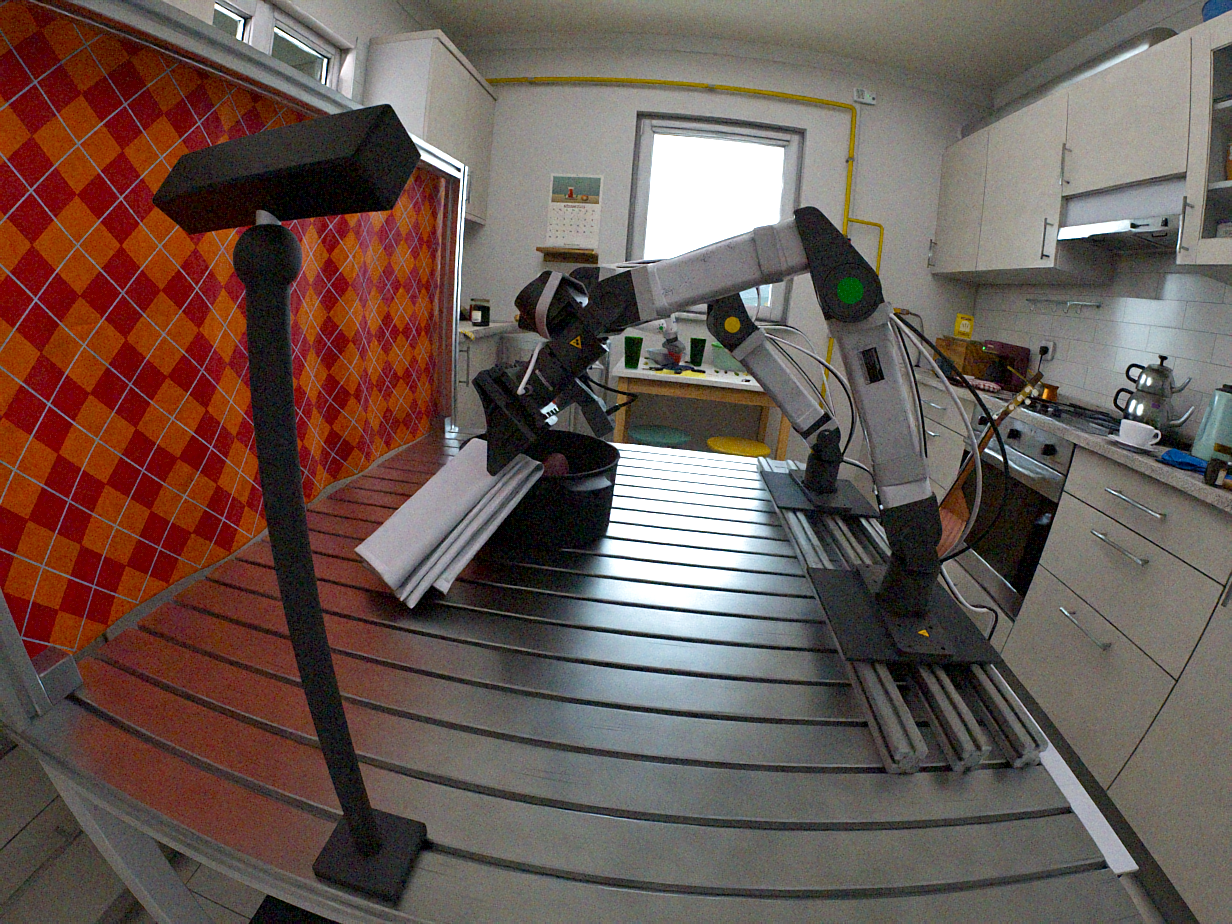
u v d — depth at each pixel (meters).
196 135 0.453
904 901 0.264
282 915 0.542
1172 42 0.876
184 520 0.544
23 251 0.299
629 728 0.432
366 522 0.769
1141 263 1.392
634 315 0.564
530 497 0.711
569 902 0.272
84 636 0.395
